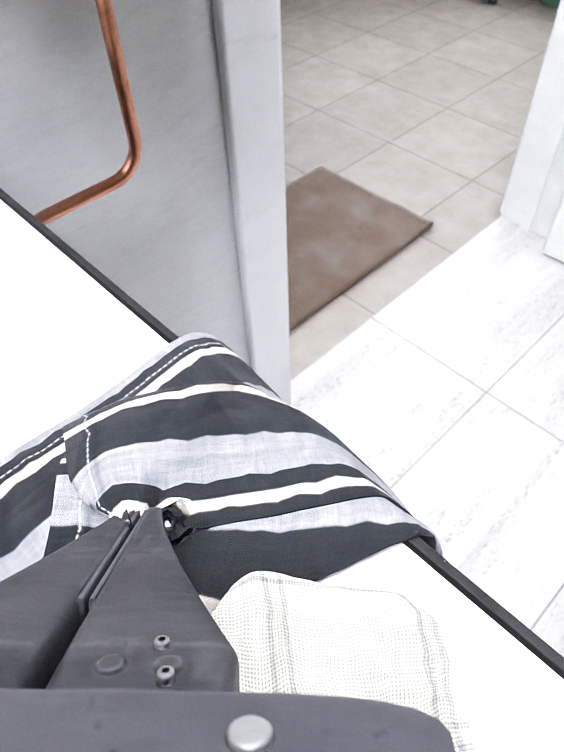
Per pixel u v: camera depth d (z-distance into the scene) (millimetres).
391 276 1439
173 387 222
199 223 590
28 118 414
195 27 468
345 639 164
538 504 1048
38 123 421
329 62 2206
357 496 199
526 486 1072
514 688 167
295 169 1748
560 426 1152
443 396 1205
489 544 1004
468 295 1391
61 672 96
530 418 1166
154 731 75
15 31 378
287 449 211
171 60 469
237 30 482
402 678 161
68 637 115
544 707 163
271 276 703
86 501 178
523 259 1469
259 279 689
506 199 1540
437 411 1182
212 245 621
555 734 159
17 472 212
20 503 203
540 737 159
